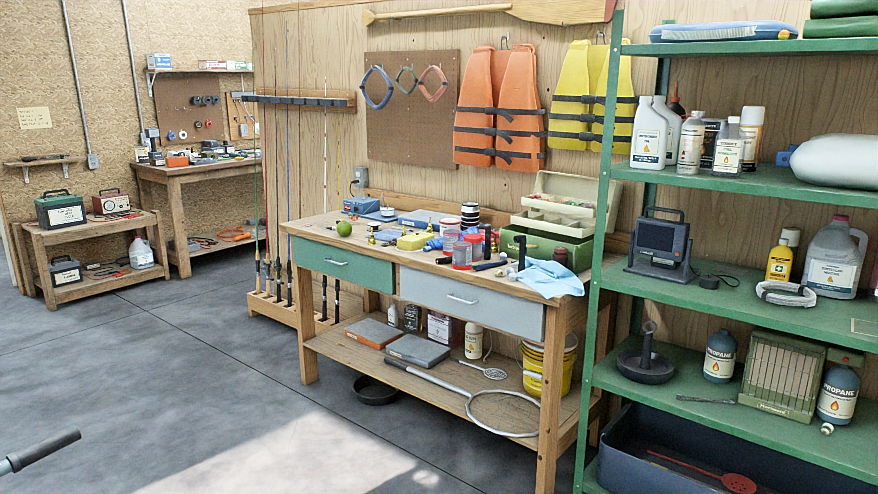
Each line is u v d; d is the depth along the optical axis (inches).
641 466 81.13
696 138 67.82
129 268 180.19
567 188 95.62
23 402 115.77
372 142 123.57
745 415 72.91
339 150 132.30
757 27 61.47
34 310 160.37
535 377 96.35
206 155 190.96
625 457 82.45
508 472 95.55
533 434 87.97
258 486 92.32
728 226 83.06
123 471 95.79
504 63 98.59
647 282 76.33
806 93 73.56
